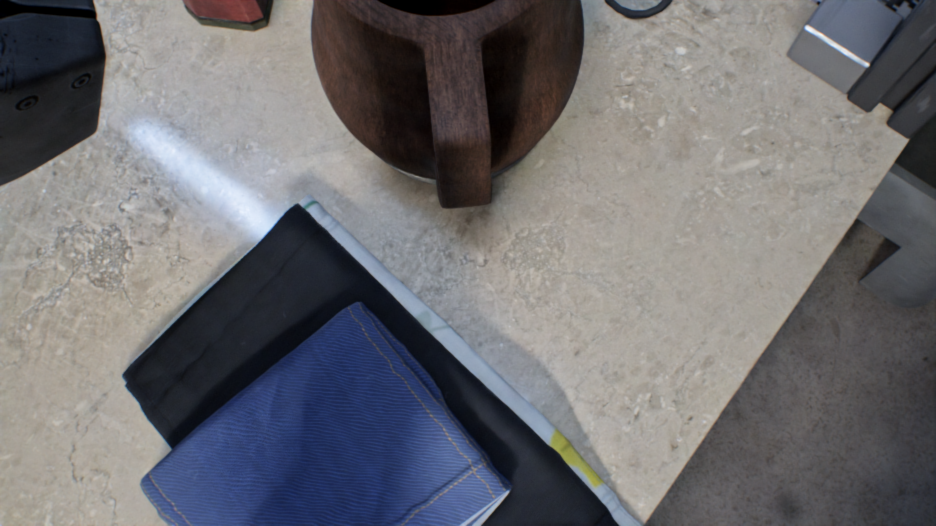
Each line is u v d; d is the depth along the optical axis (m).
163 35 0.568
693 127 0.550
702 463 1.252
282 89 0.559
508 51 0.403
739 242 0.533
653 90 0.556
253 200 0.543
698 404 0.511
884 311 1.297
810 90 0.554
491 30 0.380
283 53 0.564
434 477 0.483
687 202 0.539
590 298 0.526
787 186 0.540
